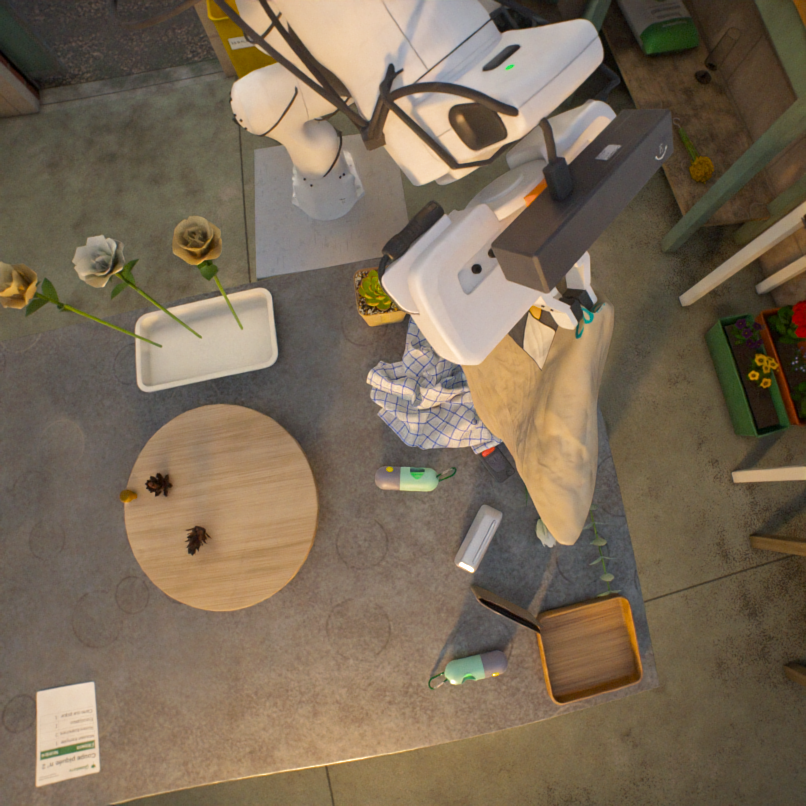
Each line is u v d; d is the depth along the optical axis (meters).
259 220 1.065
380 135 0.218
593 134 0.262
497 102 0.162
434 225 0.249
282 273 1.036
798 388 1.593
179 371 0.793
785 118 1.144
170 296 1.785
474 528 0.700
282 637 0.709
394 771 1.443
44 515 0.740
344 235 1.057
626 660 0.702
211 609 0.668
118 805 1.405
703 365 1.755
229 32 1.533
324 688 0.694
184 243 0.493
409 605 0.724
